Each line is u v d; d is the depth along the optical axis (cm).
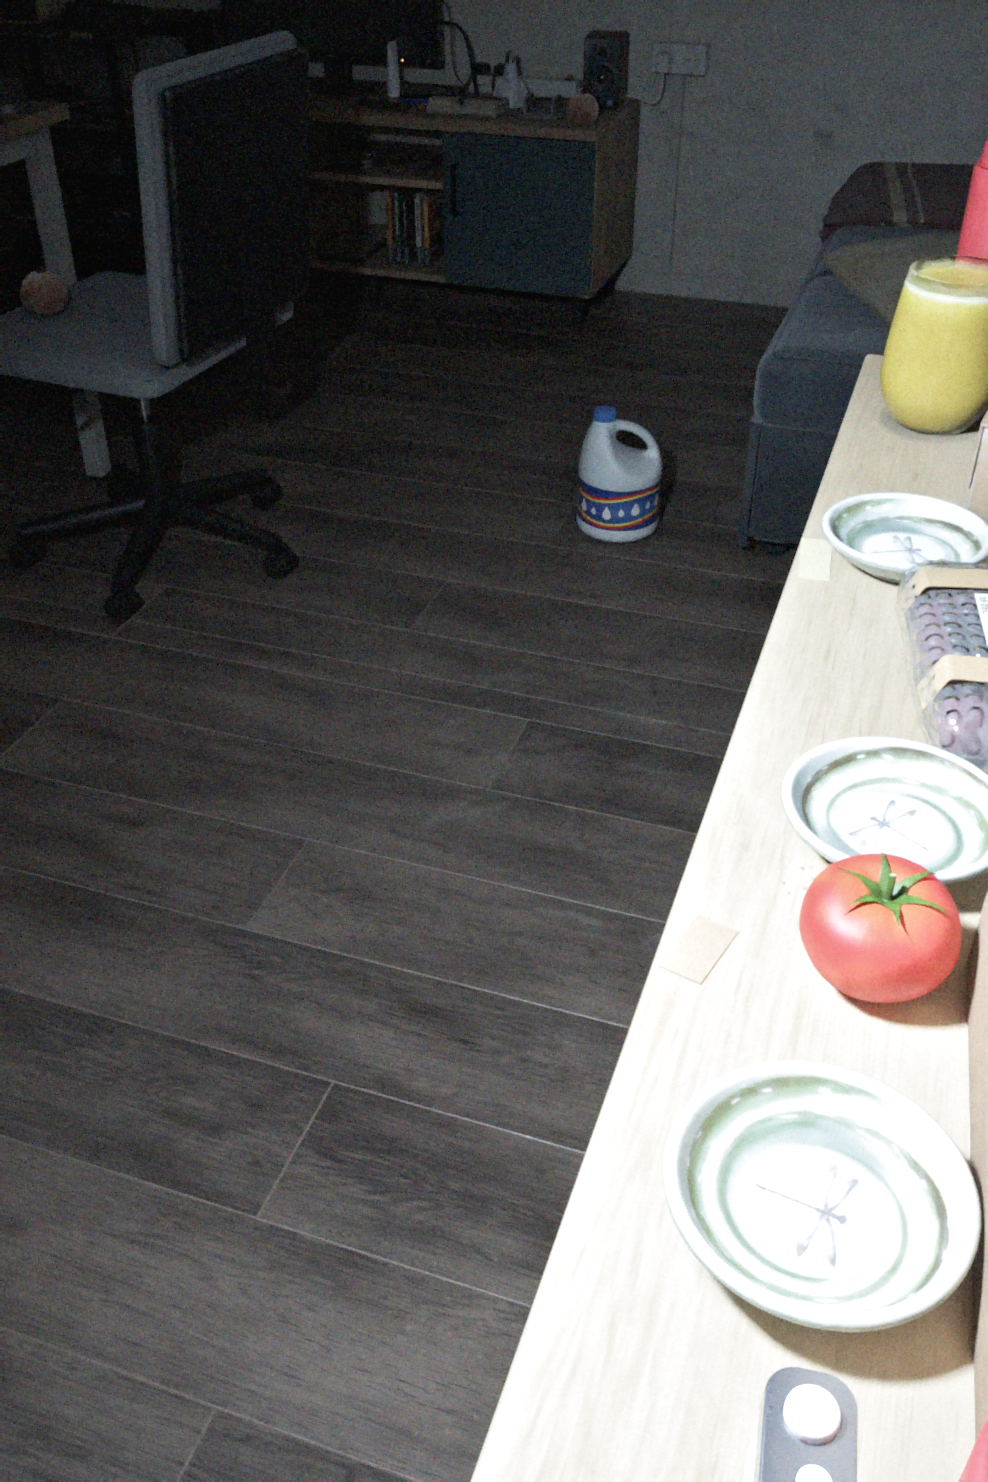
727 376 336.1
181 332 209.0
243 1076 156.8
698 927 53.8
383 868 186.4
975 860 55.0
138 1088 155.5
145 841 191.3
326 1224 140.8
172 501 254.2
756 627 238.0
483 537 266.4
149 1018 164.2
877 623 72.9
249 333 223.7
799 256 371.3
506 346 354.4
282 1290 134.7
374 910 179.5
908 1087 47.3
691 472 290.5
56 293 231.2
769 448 238.8
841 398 229.7
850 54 339.8
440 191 365.6
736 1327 40.1
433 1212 141.9
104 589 250.2
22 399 326.1
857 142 350.5
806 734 64.6
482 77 363.7
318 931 176.3
